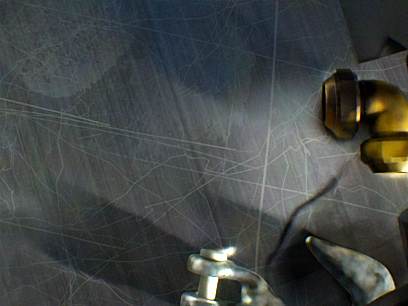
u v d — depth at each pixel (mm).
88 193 329
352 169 321
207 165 326
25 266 329
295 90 325
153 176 327
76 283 326
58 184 331
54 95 334
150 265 324
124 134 330
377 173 310
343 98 296
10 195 332
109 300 325
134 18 334
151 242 325
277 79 326
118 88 332
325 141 323
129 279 325
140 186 328
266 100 326
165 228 325
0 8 339
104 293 325
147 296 324
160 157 328
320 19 327
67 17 336
